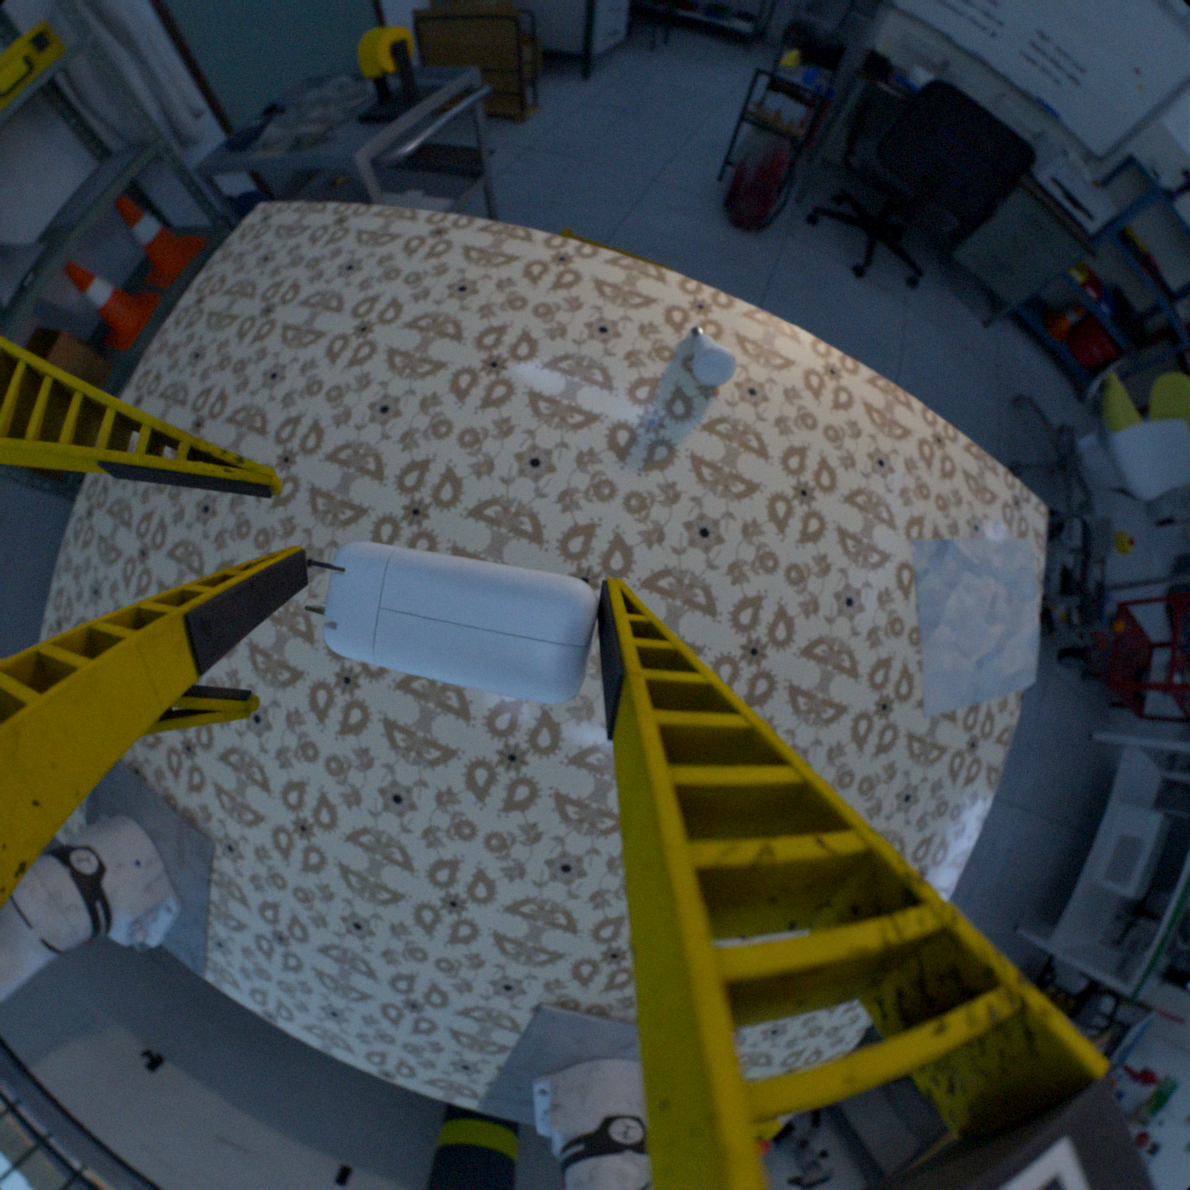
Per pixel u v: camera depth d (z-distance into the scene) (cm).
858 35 117.2
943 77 68.7
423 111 49.6
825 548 45.3
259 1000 35.3
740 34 172.7
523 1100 35.6
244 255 44.8
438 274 45.8
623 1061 36.9
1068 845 125.0
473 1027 37.7
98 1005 34.3
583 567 43.5
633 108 145.9
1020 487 48.9
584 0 95.8
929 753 44.1
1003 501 48.2
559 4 99.8
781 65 81.8
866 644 44.7
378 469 43.1
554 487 44.0
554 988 39.0
